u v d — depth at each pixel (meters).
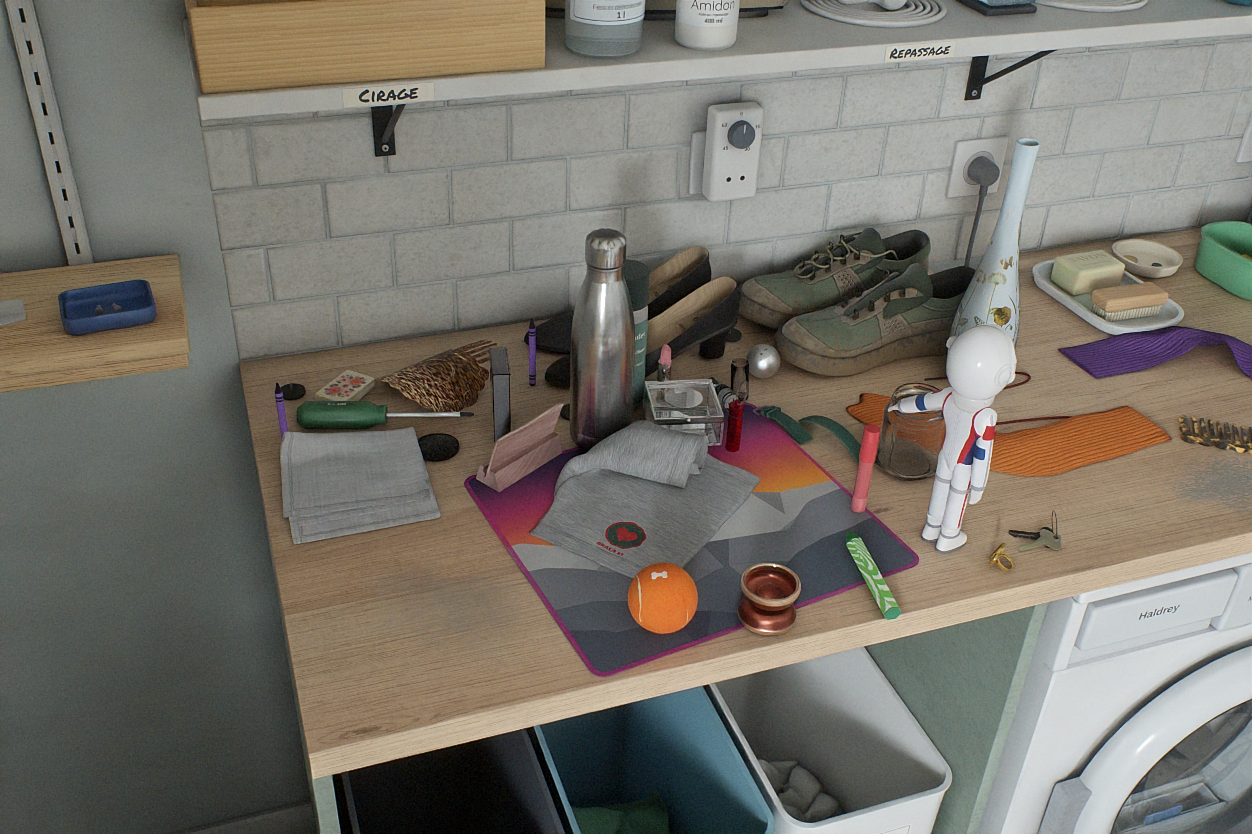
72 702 1.711
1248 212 1.964
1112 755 1.451
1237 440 1.435
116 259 1.392
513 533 1.252
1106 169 1.814
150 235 1.391
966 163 1.713
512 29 1.154
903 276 1.551
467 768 1.922
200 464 1.573
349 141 1.407
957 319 1.490
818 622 1.161
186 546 1.634
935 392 1.203
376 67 1.130
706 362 1.550
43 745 1.735
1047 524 1.298
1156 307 1.676
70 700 1.708
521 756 1.573
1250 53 1.786
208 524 1.627
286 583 1.181
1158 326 1.635
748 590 1.128
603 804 2.068
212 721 1.816
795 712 1.935
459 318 1.582
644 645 1.125
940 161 1.704
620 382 1.316
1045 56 1.670
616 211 1.575
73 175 1.320
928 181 1.716
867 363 1.537
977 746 1.464
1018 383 1.528
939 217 1.760
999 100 1.682
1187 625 1.409
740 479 1.334
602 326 1.274
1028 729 1.423
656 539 1.245
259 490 1.625
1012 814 1.494
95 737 1.758
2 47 1.236
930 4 1.409
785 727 1.981
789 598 1.121
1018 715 1.439
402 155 1.437
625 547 1.233
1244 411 1.498
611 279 1.258
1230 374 1.570
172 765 1.837
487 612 1.157
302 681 1.076
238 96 1.096
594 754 2.010
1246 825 1.666
